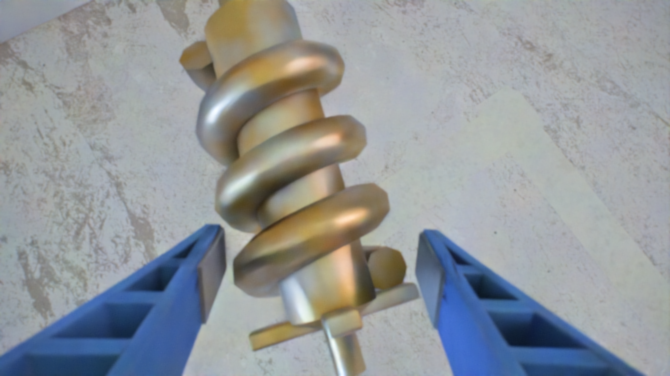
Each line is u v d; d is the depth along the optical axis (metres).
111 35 0.311
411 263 0.295
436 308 0.094
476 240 0.303
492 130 0.323
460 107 0.325
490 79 0.333
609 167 0.325
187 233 0.285
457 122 0.322
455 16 0.342
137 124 0.298
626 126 0.334
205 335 0.272
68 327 0.070
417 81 0.326
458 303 0.082
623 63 0.347
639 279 0.307
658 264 0.311
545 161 0.321
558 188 0.317
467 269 0.091
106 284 0.273
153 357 0.068
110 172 0.289
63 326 0.069
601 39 0.350
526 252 0.304
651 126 0.336
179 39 0.316
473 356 0.074
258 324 0.276
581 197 0.317
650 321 0.301
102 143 0.293
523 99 0.331
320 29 0.328
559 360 0.065
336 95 0.318
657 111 0.340
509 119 0.326
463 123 0.322
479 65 0.334
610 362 0.065
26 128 0.291
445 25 0.340
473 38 0.339
